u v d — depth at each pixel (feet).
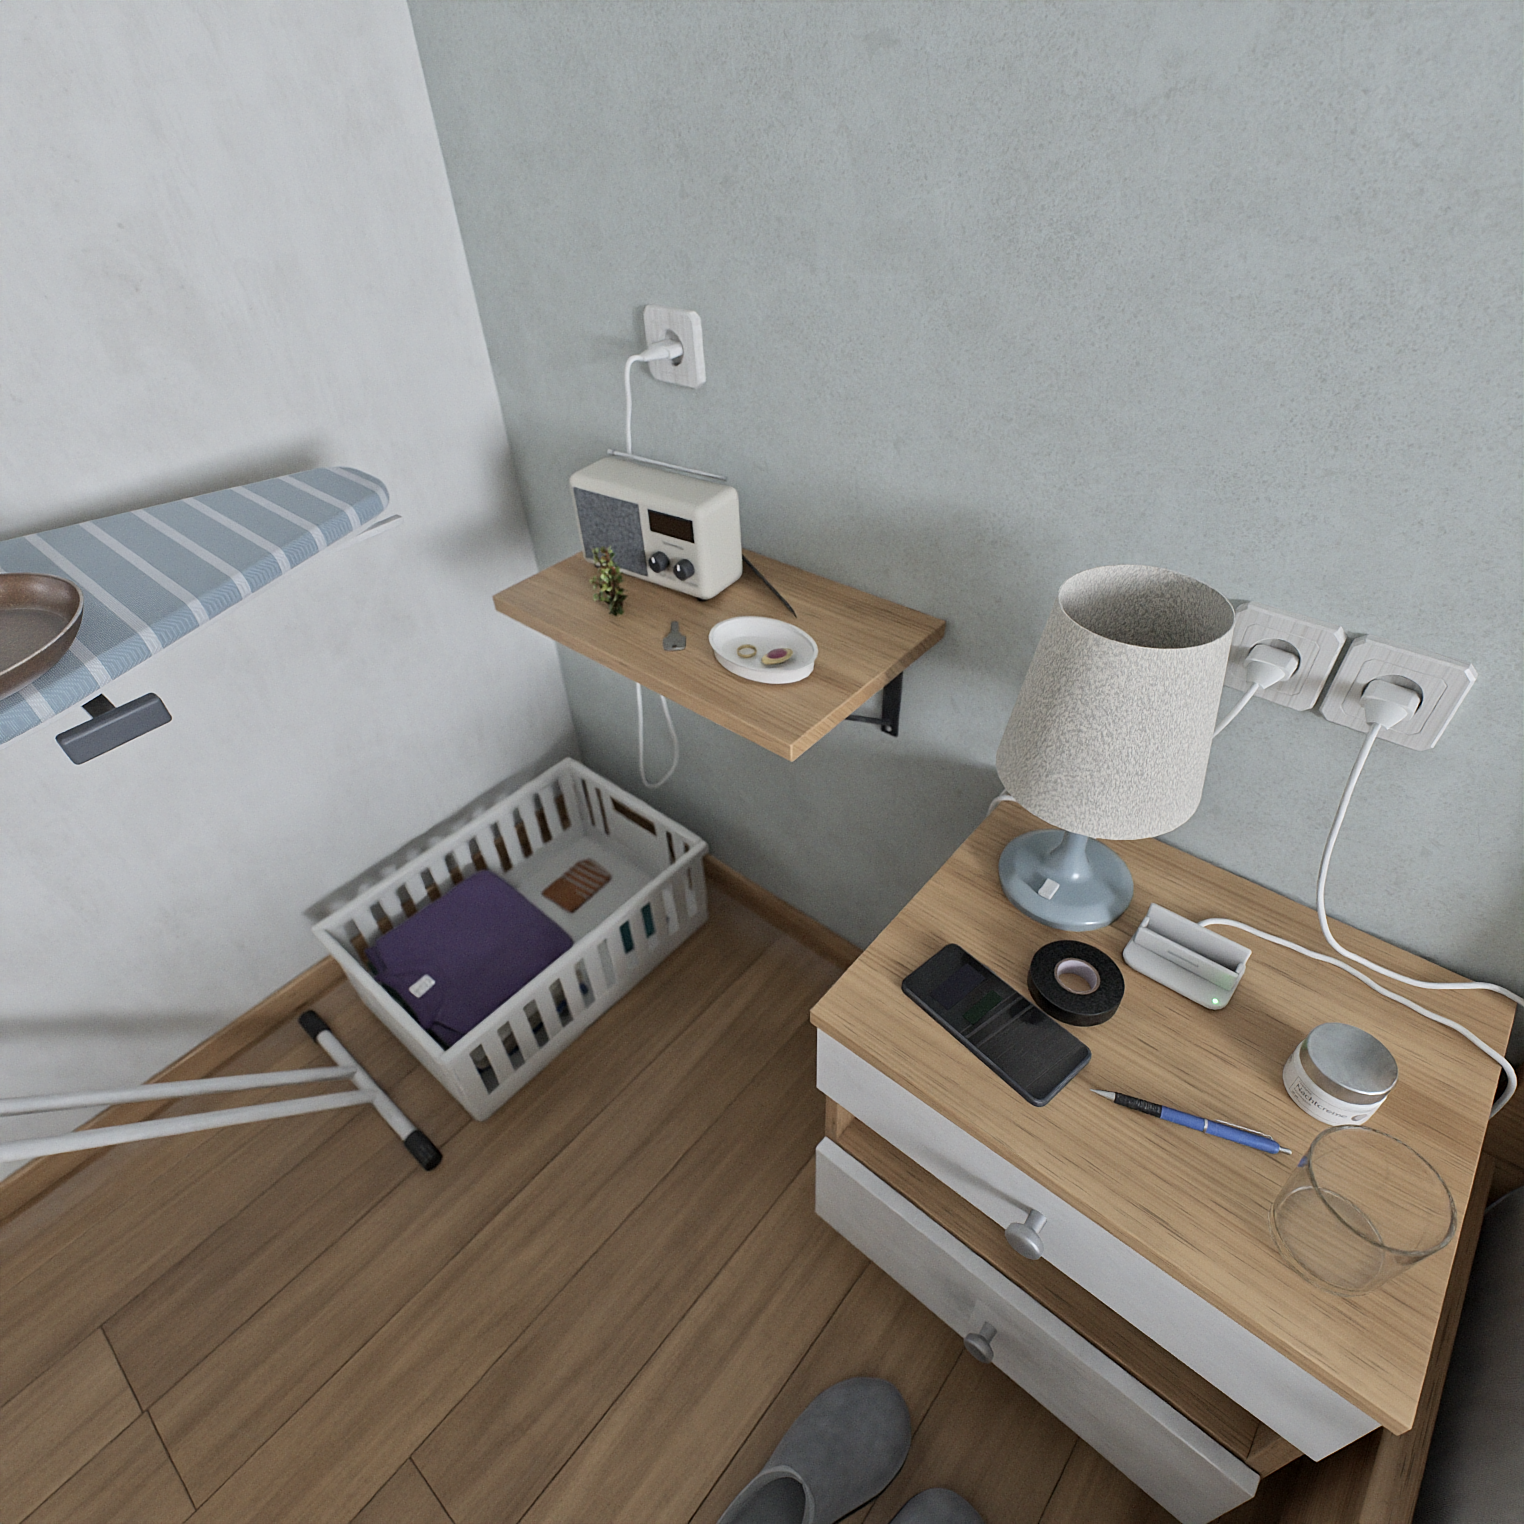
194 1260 3.781
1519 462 1.837
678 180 2.858
